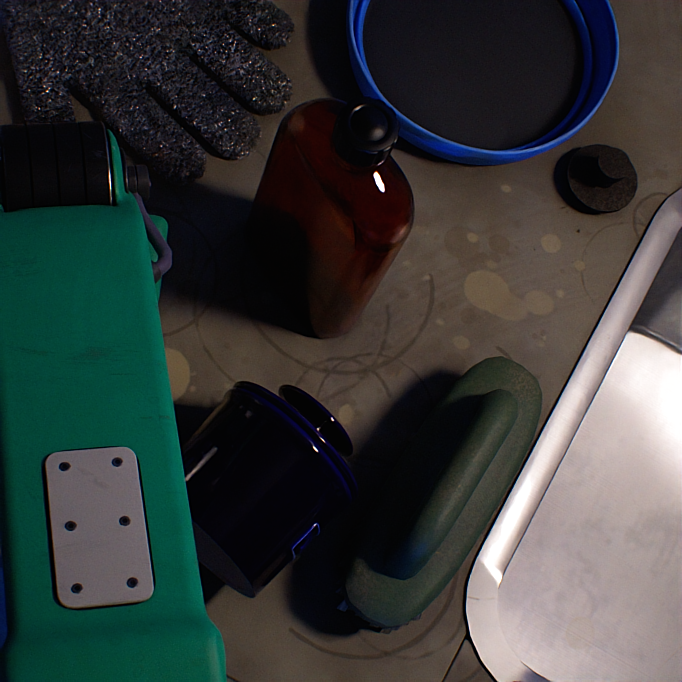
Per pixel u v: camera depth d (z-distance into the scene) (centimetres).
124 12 102.0
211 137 102.8
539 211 105.4
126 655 53.6
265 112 104.1
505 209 105.0
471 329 101.9
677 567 121.0
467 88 106.8
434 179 104.8
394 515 92.2
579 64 109.3
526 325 102.7
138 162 101.3
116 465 58.3
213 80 102.8
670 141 108.9
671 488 123.0
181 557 56.5
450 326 101.7
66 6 103.5
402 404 99.4
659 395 125.2
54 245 64.6
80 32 103.4
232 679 92.4
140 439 59.4
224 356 98.3
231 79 104.2
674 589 120.4
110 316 62.7
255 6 104.9
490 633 95.6
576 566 119.6
